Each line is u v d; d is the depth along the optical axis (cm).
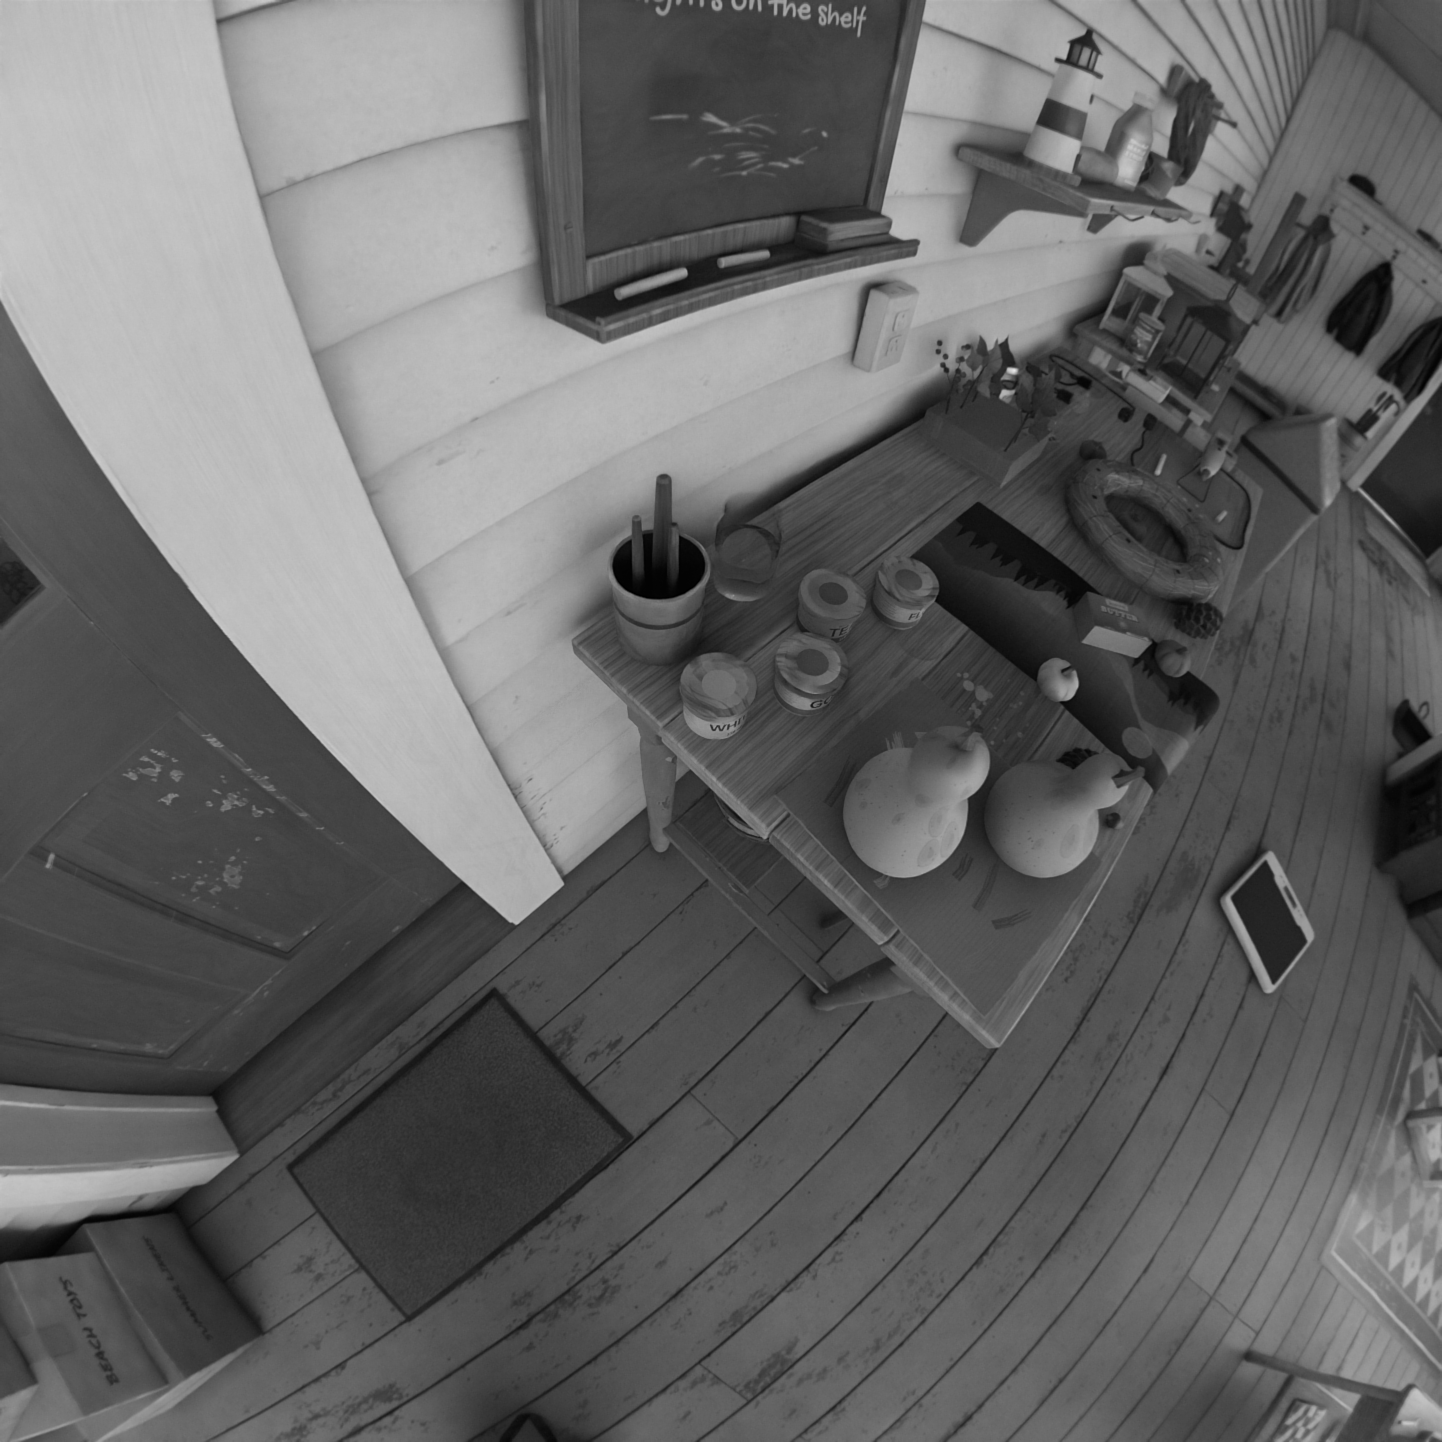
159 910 63.1
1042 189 49.2
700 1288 92.7
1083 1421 71.2
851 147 42.7
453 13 18.3
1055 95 41.3
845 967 126.3
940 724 66.3
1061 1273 92.2
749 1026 119.5
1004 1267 94.1
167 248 17.6
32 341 15.4
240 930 80.9
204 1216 85.3
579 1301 89.7
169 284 19.1
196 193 16.7
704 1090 112.8
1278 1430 46.0
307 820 78.8
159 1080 80.8
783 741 64.5
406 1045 111.7
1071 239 91.0
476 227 31.2
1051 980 125.7
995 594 76.8
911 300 65.7
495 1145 103.5
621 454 59.7
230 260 20.7
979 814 61.4
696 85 29.7
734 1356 85.3
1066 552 83.0
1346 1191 90.7
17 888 41.4
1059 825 51.1
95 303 16.5
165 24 8.6
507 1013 116.7
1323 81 114.8
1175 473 99.7
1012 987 53.3
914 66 39.3
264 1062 104.7
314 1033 109.7
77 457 28.8
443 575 53.3
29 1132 46.3
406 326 34.0
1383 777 160.8
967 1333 86.8
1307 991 122.3
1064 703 69.3
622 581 64.5
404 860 105.0
